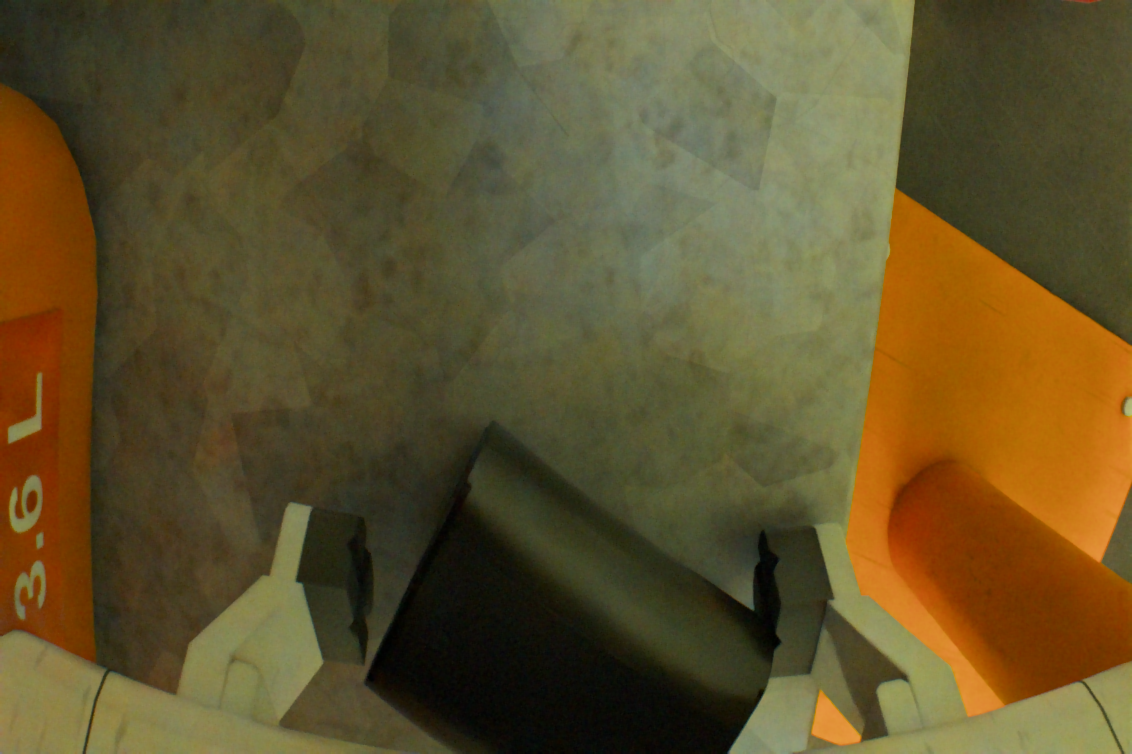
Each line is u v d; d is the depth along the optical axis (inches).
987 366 33.38
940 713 4.44
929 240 33.60
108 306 5.64
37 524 4.20
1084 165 35.36
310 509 5.22
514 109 6.30
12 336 4.05
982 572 24.41
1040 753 3.83
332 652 4.90
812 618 5.31
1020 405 33.39
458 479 5.95
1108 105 35.81
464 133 6.24
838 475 6.32
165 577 5.44
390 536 5.81
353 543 5.13
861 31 6.71
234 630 4.15
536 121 6.32
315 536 5.03
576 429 6.11
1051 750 3.84
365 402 5.91
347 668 5.61
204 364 5.74
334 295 5.97
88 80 5.81
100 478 5.44
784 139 6.54
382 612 5.72
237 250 5.88
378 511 5.82
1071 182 35.20
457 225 6.16
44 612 4.13
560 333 6.18
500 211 6.21
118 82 5.86
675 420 6.21
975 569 24.85
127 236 5.74
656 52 6.49
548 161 6.30
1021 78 35.35
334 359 5.91
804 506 6.26
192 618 5.43
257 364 5.81
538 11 6.40
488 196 6.21
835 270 6.49
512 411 6.06
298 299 5.92
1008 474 33.01
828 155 6.58
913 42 34.86
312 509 5.23
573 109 6.36
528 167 6.27
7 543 3.75
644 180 6.38
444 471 5.94
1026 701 4.21
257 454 5.72
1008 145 34.97
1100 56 35.99
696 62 6.52
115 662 5.22
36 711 2.78
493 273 6.16
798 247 6.47
